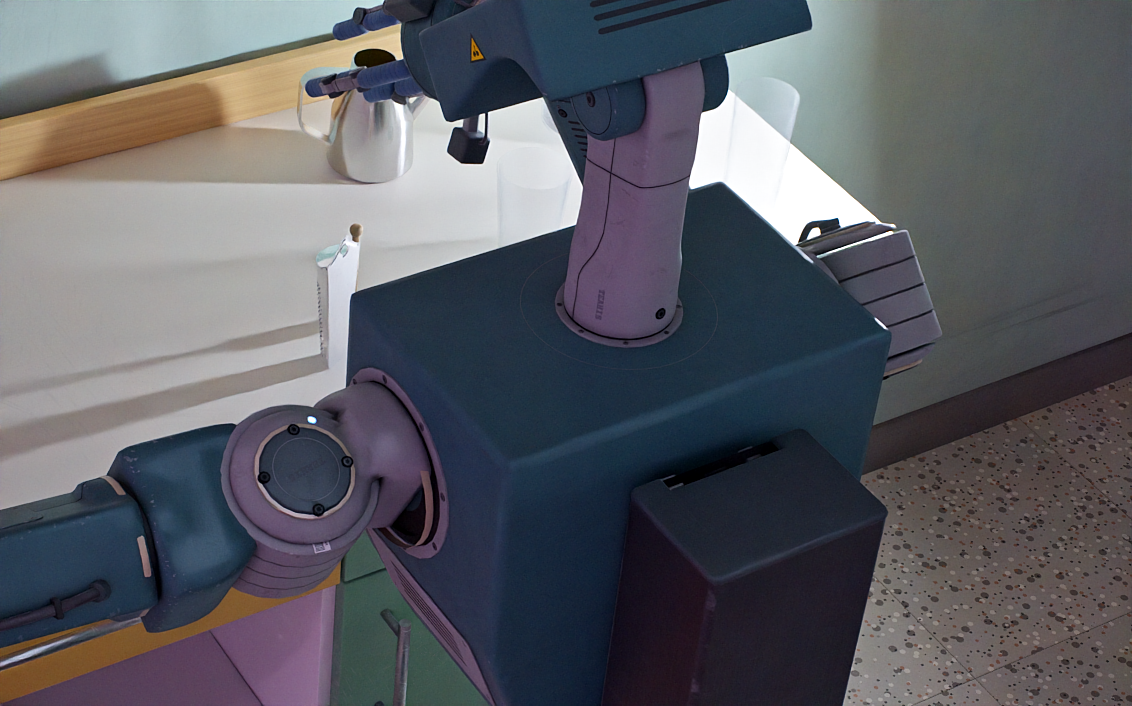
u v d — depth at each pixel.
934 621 3.429
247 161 2.547
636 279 1.574
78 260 2.398
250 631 2.630
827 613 1.587
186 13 2.534
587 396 1.560
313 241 2.455
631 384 1.573
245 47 2.599
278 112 2.619
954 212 3.420
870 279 1.758
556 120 2.004
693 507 1.544
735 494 1.557
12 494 2.143
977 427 3.738
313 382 2.293
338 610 2.441
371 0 2.653
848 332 1.634
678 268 1.595
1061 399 3.819
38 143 2.478
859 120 3.198
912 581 3.486
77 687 2.655
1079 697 3.345
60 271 2.382
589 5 1.459
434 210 2.513
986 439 3.736
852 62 3.126
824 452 1.595
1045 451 3.728
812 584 1.558
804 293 1.662
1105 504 3.649
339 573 2.395
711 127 2.674
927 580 3.490
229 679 2.683
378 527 1.655
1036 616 3.456
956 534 3.569
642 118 1.501
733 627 1.537
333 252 2.253
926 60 3.201
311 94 2.146
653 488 1.554
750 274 1.672
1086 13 3.322
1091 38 3.359
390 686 2.540
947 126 3.302
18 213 2.445
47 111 2.476
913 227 3.390
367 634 2.471
